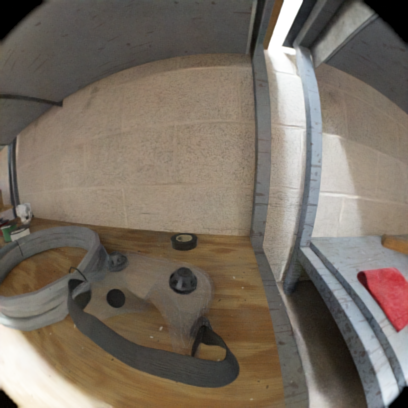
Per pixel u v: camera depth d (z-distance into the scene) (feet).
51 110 1.586
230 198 1.672
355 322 0.491
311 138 1.142
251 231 1.494
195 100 1.420
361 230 1.521
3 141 1.214
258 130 1.198
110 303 0.629
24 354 0.188
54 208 2.096
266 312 0.681
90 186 1.861
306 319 1.222
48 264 0.904
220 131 1.490
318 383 0.525
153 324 0.619
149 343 0.515
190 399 0.290
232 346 0.515
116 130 1.606
